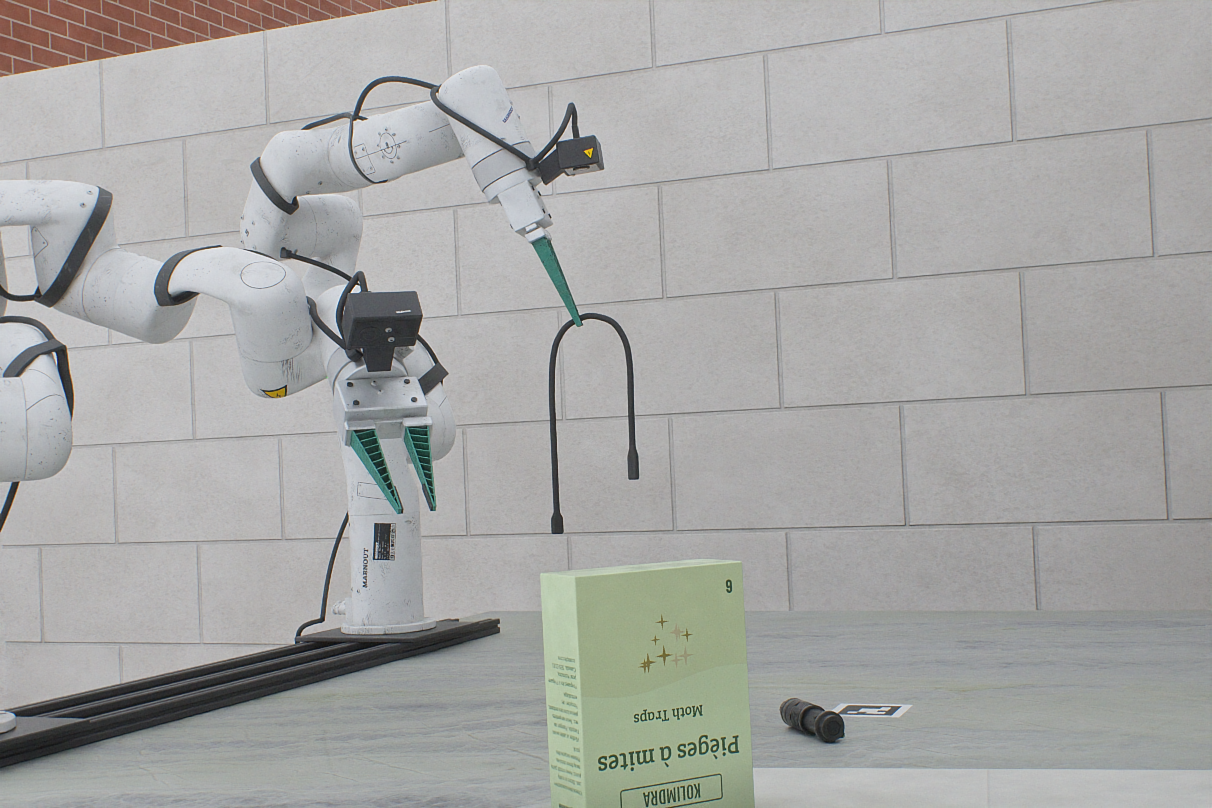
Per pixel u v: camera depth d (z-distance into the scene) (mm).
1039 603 2422
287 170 1975
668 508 2664
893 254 2518
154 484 3090
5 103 3252
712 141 2641
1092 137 2399
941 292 2487
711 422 2636
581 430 2729
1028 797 1063
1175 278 2350
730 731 1046
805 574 2569
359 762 1294
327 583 2175
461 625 2084
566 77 2749
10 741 1330
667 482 2665
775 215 2596
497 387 2795
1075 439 2404
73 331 3174
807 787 1124
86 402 3159
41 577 3199
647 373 2682
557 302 2750
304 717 1539
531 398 2768
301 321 1528
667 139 2673
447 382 2835
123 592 3117
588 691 995
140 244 3110
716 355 2634
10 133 3245
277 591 2973
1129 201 2377
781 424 2588
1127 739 1250
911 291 2506
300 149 1980
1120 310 2380
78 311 1622
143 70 3112
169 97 3087
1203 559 2330
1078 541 2400
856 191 2543
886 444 2518
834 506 2551
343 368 1490
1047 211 2424
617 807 1001
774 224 2596
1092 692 1483
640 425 2686
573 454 2735
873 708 1446
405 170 1816
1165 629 1927
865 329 2534
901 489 2508
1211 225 2331
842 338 2549
